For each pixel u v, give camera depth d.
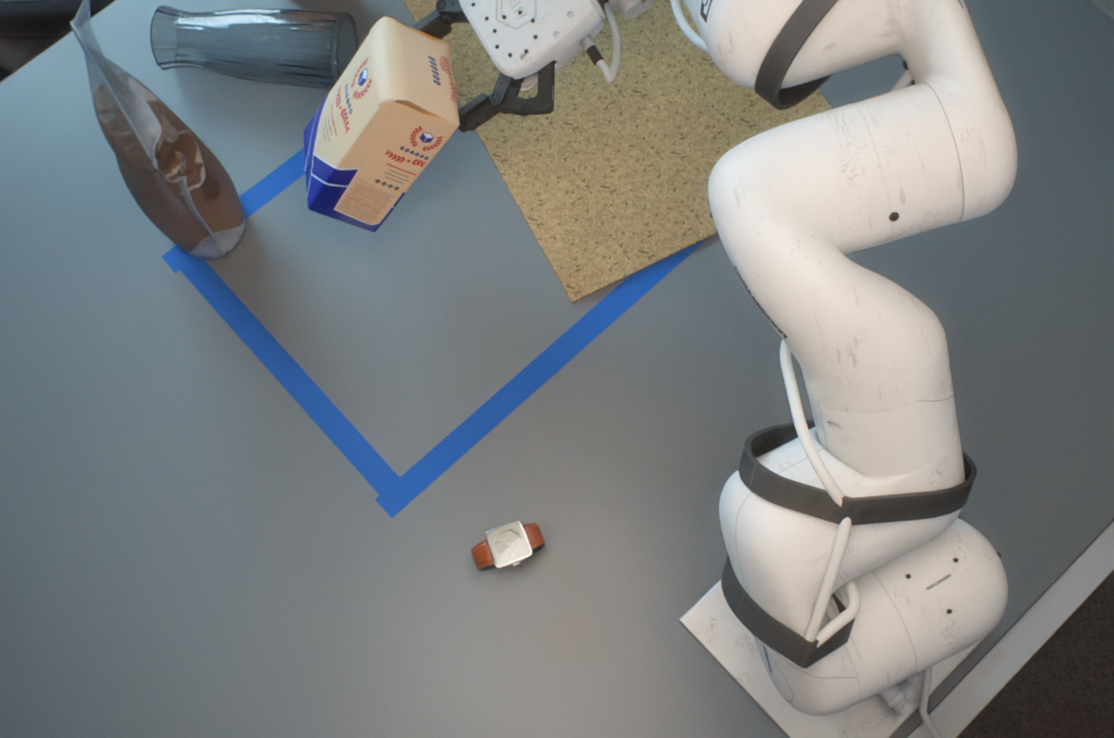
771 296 0.615
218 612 1.037
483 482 1.072
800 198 0.613
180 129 1.000
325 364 1.109
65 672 1.022
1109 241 1.144
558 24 0.948
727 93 1.194
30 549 1.056
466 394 1.099
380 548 1.054
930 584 0.720
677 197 1.157
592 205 1.155
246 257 1.145
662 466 1.076
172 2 1.238
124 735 1.005
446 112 0.950
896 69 1.206
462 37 1.217
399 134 0.949
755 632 0.699
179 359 1.112
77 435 1.089
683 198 1.157
